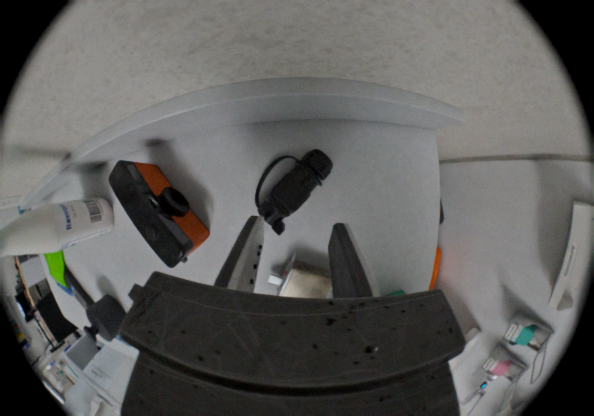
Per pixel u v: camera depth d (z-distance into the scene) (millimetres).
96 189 160
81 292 161
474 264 500
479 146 296
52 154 66
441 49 56
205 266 191
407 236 210
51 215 60
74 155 97
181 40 53
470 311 465
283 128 179
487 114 119
